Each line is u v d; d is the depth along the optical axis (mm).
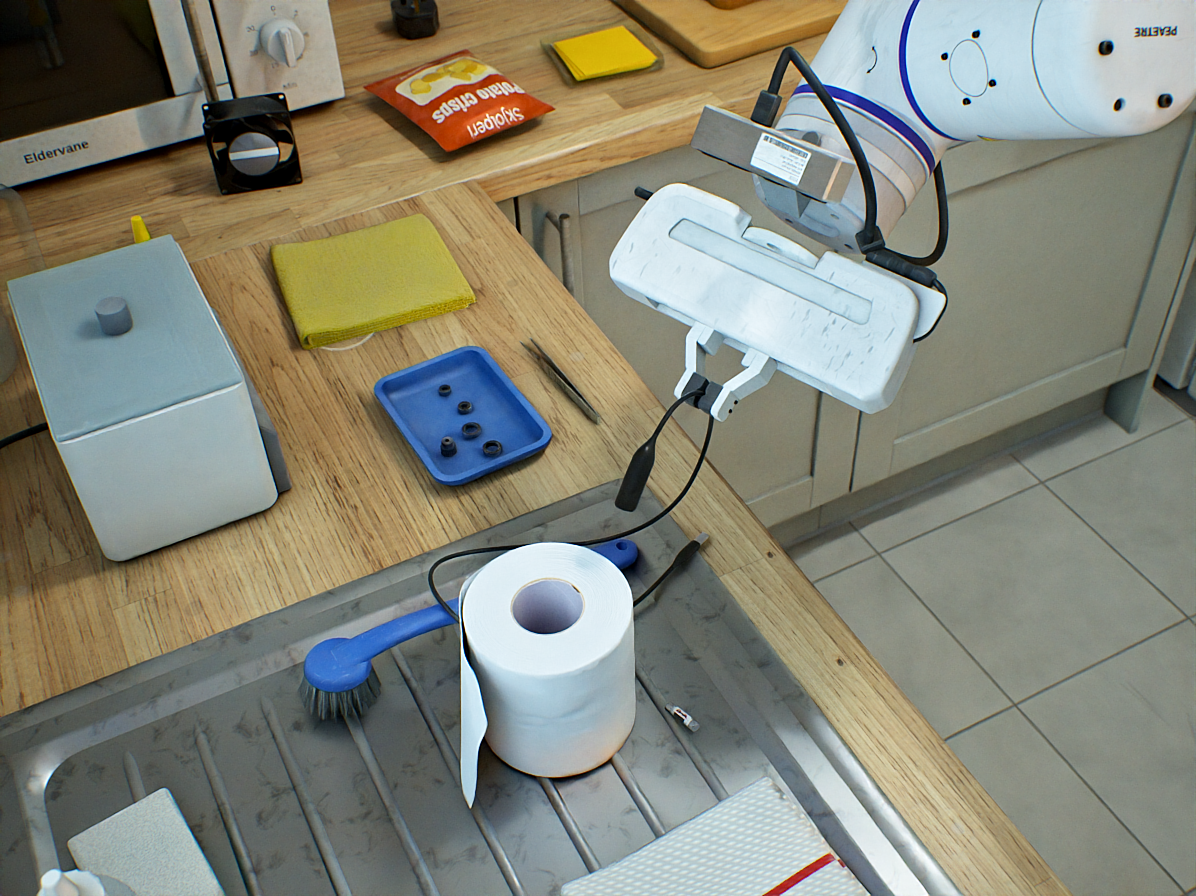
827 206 792
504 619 774
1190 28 667
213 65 1313
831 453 1945
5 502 1004
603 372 1090
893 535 2172
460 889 770
